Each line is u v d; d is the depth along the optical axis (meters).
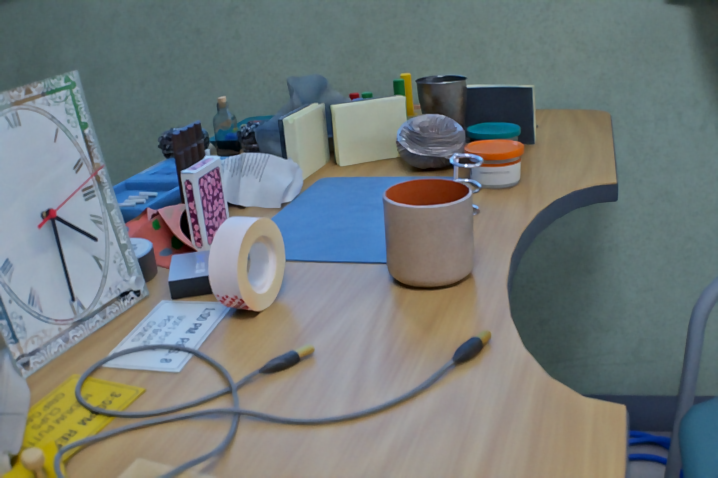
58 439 0.479
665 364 1.575
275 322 0.638
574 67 1.408
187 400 0.526
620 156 1.445
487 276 0.691
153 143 1.734
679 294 1.509
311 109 1.073
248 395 0.528
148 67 1.665
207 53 1.612
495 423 0.470
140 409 0.517
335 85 1.559
